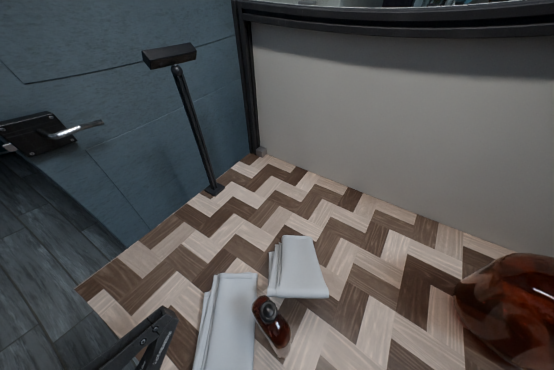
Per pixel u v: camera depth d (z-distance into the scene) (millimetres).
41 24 629
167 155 1042
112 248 1501
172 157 1070
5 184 1932
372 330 550
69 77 693
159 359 252
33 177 1989
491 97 527
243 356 478
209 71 1091
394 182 769
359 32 544
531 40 465
